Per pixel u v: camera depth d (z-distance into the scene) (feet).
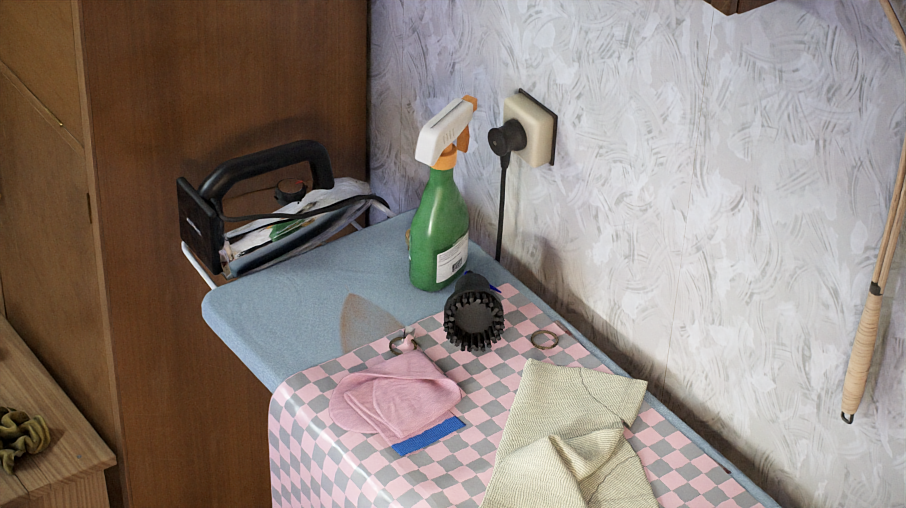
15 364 8.920
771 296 6.410
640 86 6.609
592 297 7.348
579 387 6.898
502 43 7.239
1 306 9.321
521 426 6.680
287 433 6.866
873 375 6.101
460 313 7.025
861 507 6.389
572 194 7.209
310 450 6.752
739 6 5.507
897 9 5.425
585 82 6.876
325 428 6.715
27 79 7.821
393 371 6.883
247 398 8.804
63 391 8.789
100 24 7.157
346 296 7.292
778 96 6.013
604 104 6.827
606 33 6.665
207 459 8.863
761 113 6.114
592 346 7.107
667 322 6.983
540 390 6.846
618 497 6.460
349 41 7.986
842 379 6.242
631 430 6.742
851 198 5.893
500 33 7.226
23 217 8.517
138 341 8.182
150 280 8.032
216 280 8.271
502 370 6.971
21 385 8.805
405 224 7.659
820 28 5.733
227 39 7.579
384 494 6.474
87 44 7.170
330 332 7.123
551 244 7.458
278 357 7.003
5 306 9.284
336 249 7.519
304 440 6.773
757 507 6.457
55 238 8.232
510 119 7.203
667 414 6.821
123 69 7.341
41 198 8.203
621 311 7.213
